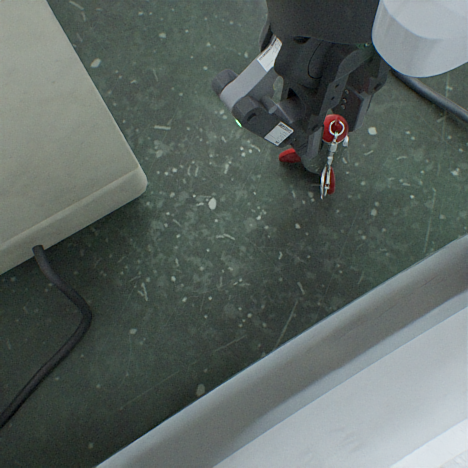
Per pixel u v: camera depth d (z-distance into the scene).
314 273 0.365
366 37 0.194
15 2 0.147
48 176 0.252
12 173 0.231
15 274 0.367
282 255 0.368
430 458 0.101
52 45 0.170
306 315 0.360
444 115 0.384
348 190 0.375
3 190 0.241
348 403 0.157
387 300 0.615
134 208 0.375
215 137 0.383
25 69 0.174
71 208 0.310
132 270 0.367
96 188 0.299
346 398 0.163
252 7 0.400
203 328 0.359
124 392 0.353
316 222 0.371
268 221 0.372
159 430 0.719
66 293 0.331
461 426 0.103
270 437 0.173
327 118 0.308
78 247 0.370
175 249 0.369
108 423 0.350
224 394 0.663
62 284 0.328
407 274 0.760
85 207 0.318
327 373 0.412
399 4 0.130
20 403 0.347
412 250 0.367
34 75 0.179
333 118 0.305
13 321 0.362
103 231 0.372
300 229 0.371
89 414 0.351
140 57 0.395
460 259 0.604
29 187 0.252
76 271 0.367
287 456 0.144
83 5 0.402
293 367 0.540
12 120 0.195
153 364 0.356
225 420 0.482
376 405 0.141
